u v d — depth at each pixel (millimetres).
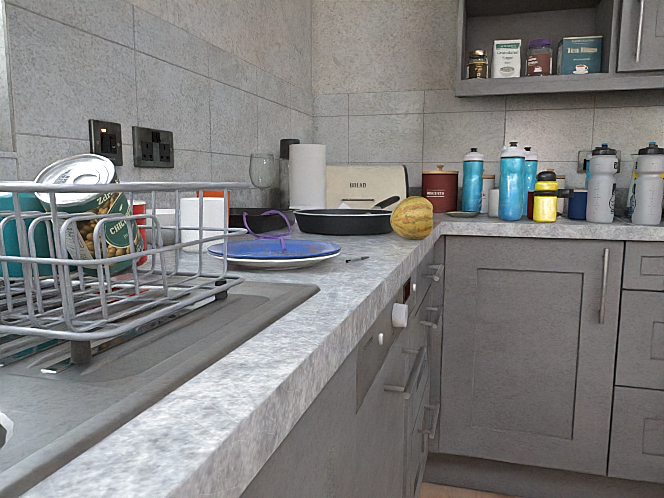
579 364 1574
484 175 2006
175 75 1271
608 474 1591
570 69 1819
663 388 1519
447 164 2172
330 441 521
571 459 1616
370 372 712
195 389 320
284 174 1817
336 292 595
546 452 1634
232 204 1563
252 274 706
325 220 1184
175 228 594
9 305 421
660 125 1944
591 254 1527
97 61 1016
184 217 889
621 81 1694
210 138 1449
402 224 1087
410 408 1199
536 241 1564
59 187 337
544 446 1633
